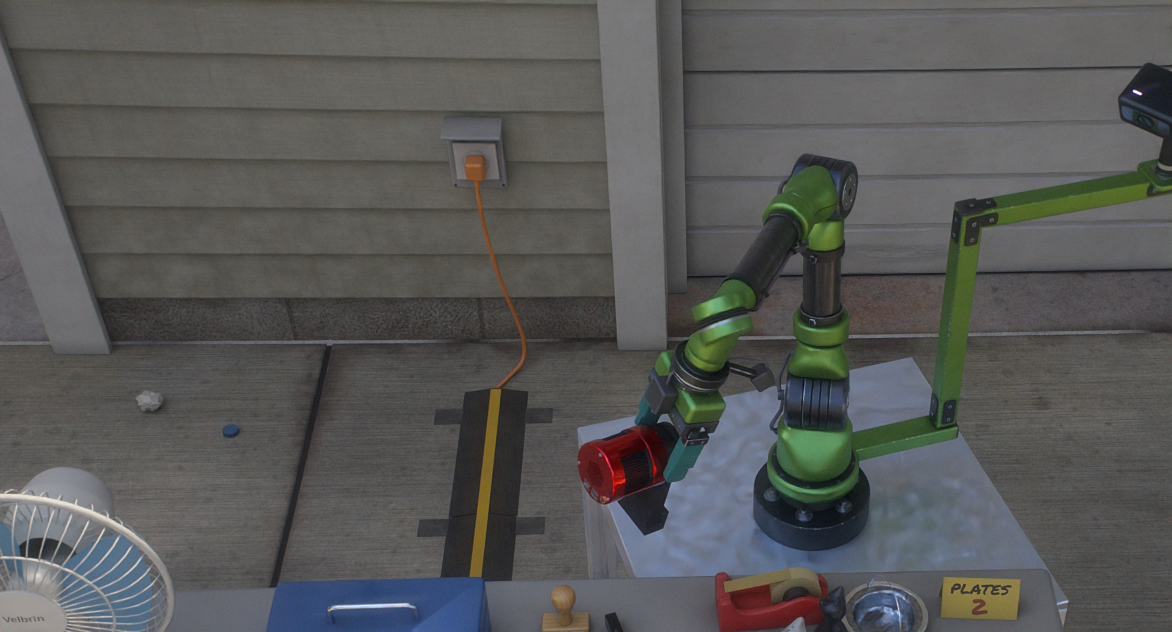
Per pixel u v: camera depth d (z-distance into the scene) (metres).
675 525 2.375
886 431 2.404
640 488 1.979
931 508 2.417
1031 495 3.401
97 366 3.607
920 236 3.855
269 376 3.602
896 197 3.777
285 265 3.545
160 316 3.634
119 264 3.524
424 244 3.516
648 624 2.133
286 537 3.261
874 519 2.396
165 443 3.438
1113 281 3.946
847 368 2.223
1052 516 3.358
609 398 3.584
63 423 3.473
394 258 3.548
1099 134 3.699
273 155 3.352
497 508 3.317
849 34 3.494
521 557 3.231
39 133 3.304
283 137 3.332
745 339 3.752
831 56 3.526
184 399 3.539
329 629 1.989
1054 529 3.331
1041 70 3.585
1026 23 3.504
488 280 3.591
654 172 3.390
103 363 3.615
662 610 2.152
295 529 3.270
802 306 2.188
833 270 2.132
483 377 3.622
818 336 2.171
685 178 3.717
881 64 3.546
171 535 3.250
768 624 2.125
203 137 3.324
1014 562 2.342
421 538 3.261
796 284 3.904
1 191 3.349
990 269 3.933
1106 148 3.725
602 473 1.952
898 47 3.522
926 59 3.545
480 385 3.603
